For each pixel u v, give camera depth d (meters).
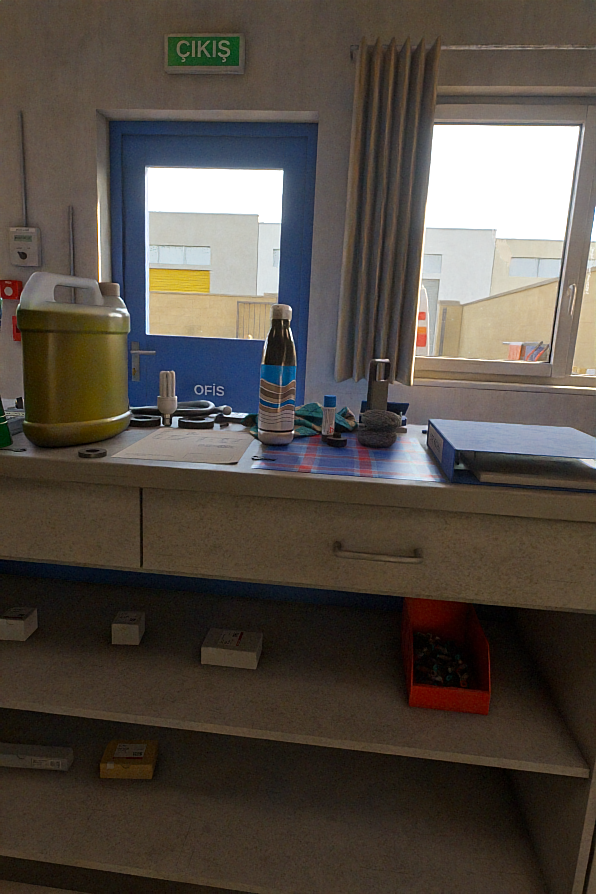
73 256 2.641
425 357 2.625
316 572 0.914
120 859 1.121
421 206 2.239
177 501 0.917
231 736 1.474
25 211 2.613
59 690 1.096
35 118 2.539
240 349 2.795
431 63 2.142
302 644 1.298
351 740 0.999
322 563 0.910
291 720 1.043
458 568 0.886
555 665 1.140
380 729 1.030
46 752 1.343
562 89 2.315
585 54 2.257
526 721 1.071
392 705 1.099
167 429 1.199
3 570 1.580
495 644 1.338
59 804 1.242
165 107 2.470
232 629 1.348
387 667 1.224
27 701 1.060
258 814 1.241
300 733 1.010
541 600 0.881
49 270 2.667
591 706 0.970
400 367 2.501
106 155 2.635
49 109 2.525
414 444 1.164
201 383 2.850
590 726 0.969
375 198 2.371
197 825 1.206
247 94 2.423
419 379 2.578
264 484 0.872
